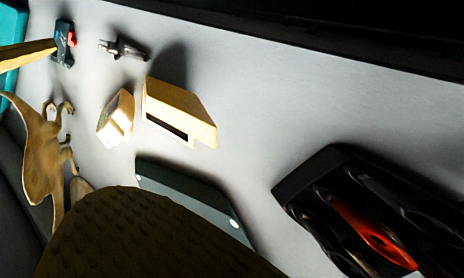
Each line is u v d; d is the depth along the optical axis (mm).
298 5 711
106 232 54
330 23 396
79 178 331
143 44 250
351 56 176
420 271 160
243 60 197
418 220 153
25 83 417
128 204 62
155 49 241
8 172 389
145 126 258
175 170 243
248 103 199
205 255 53
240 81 200
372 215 171
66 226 54
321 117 180
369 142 172
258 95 195
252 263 55
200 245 55
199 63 216
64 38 311
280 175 196
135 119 265
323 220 182
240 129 205
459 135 159
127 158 278
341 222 178
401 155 168
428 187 167
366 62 168
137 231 55
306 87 181
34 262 320
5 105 415
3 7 451
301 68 181
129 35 261
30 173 244
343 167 172
